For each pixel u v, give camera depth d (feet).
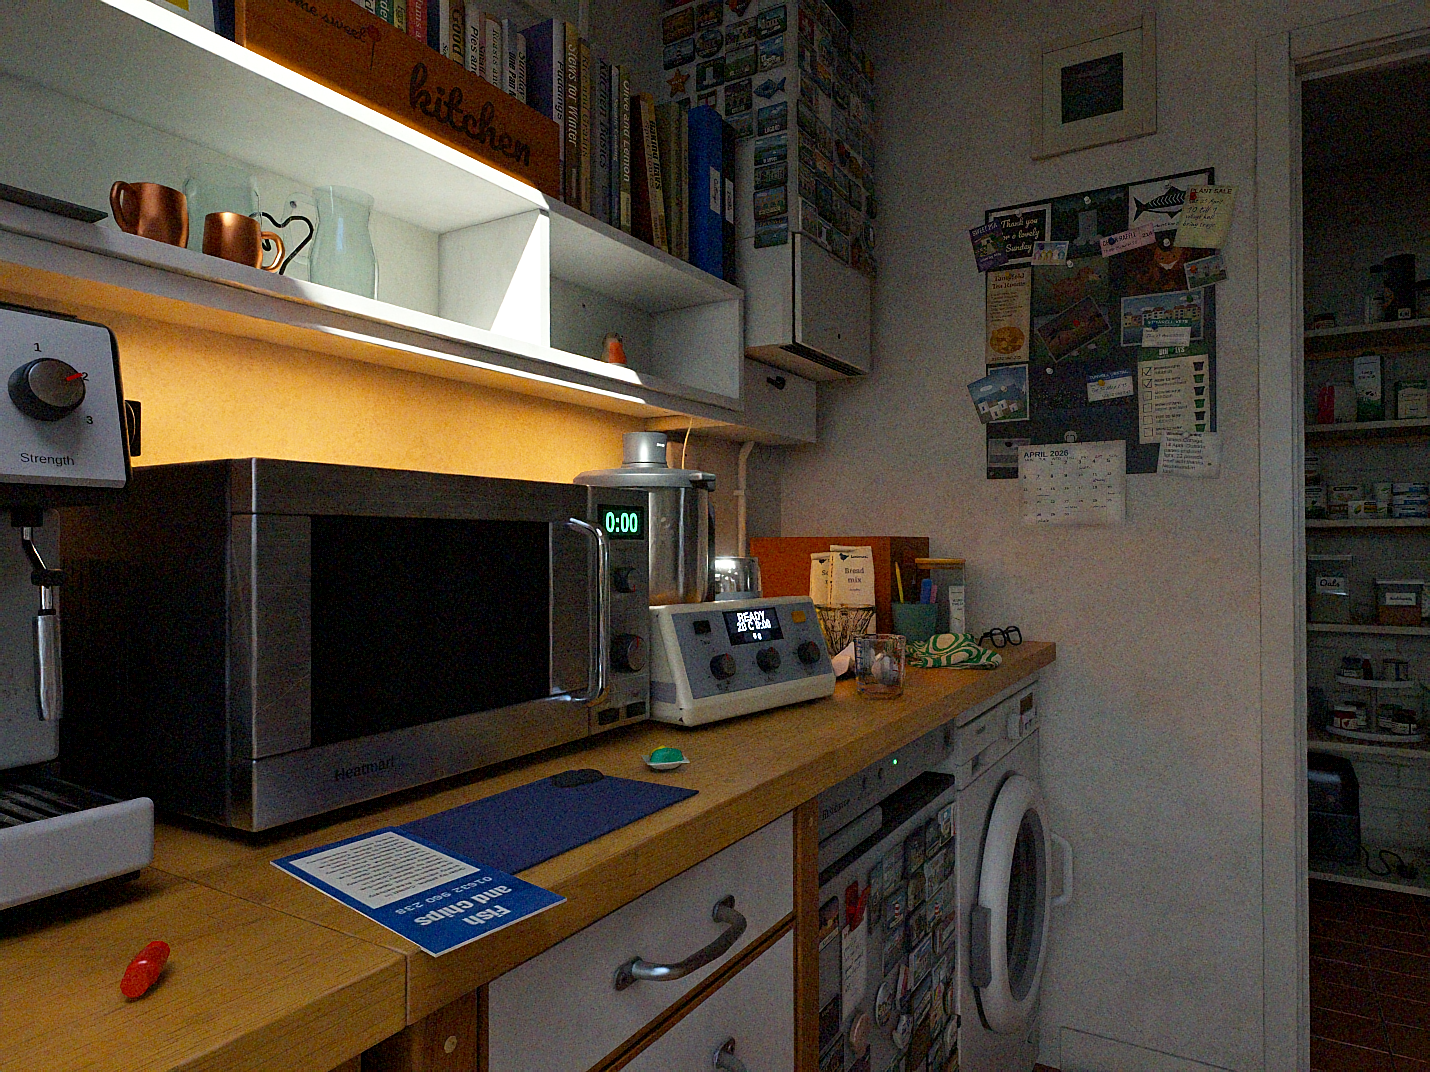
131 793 2.294
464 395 4.492
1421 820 9.721
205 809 2.121
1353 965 7.809
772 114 5.518
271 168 3.555
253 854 2.025
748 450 6.730
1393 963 7.844
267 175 3.577
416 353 3.426
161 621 2.224
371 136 3.280
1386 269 9.187
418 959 1.549
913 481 6.848
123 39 2.646
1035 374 6.345
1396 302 9.095
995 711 5.271
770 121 5.525
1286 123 5.585
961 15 6.676
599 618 2.882
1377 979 7.558
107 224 3.080
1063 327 6.249
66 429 1.747
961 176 6.670
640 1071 2.180
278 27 2.921
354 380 3.948
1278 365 5.600
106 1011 1.344
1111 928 6.116
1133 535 6.058
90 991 1.405
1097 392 6.133
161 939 1.589
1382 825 9.896
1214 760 5.805
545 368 4.037
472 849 2.027
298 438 3.717
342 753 2.219
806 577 6.399
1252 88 5.715
